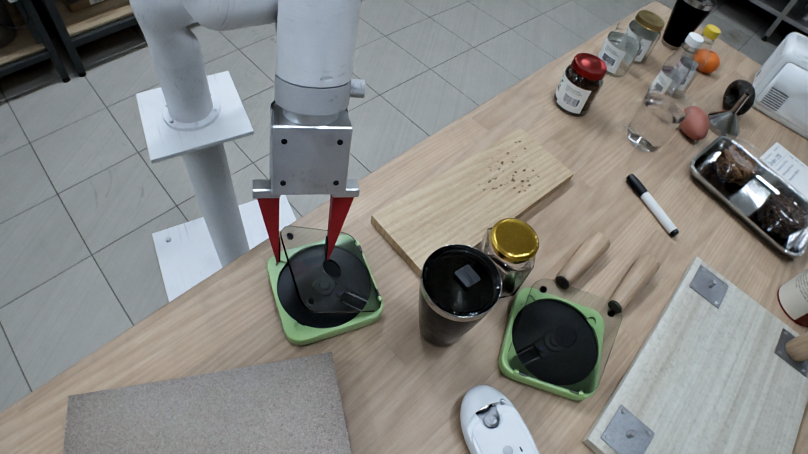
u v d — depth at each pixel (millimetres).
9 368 1270
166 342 576
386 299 657
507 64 2464
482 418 543
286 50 424
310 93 441
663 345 649
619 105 991
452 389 595
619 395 597
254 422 505
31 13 1699
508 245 607
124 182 1714
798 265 798
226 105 1038
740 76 1154
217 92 1059
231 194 1234
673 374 624
